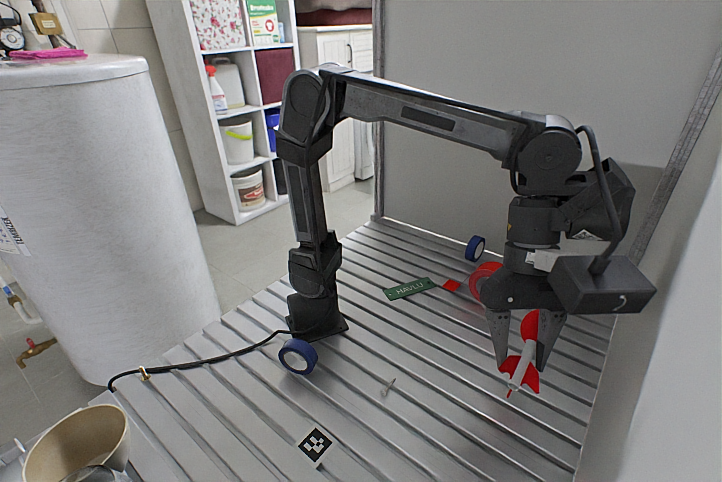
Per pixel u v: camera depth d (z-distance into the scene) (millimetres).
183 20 1929
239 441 492
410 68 793
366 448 480
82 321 1221
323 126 508
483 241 822
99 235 1104
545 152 369
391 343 643
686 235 341
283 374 582
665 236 470
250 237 2424
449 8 694
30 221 1023
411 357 605
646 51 552
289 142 463
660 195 604
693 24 512
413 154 882
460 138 401
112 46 2081
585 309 319
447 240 915
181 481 454
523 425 502
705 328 195
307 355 551
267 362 603
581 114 636
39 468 423
